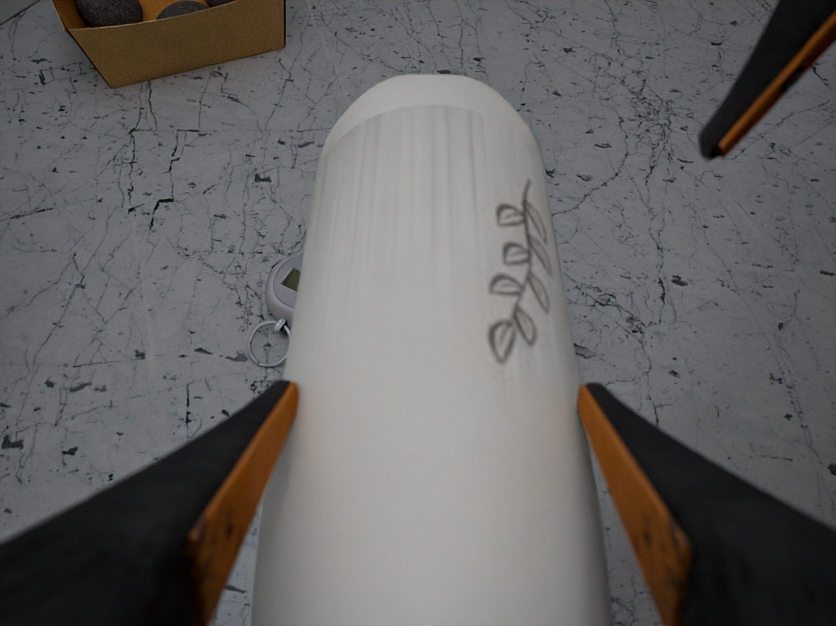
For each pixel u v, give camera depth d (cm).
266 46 61.6
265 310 47.2
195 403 43.5
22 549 7.6
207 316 47.0
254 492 10.5
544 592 10.8
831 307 46.9
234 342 45.9
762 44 11.5
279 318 45.3
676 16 64.4
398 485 11.3
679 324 46.3
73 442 42.2
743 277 48.3
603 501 39.9
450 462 11.5
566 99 58.4
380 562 10.6
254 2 56.9
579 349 45.3
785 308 46.9
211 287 48.3
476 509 11.1
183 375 44.6
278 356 45.3
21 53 62.3
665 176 53.6
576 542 11.7
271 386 13.2
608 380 44.1
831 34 11.3
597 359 44.9
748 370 44.4
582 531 12.0
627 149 55.2
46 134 56.7
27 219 51.8
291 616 10.9
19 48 62.7
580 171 53.9
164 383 44.3
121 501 8.7
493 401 12.4
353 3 66.1
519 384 12.9
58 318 47.0
